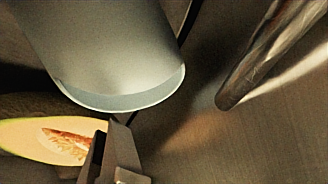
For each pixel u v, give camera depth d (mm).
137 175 116
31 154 290
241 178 223
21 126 237
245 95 190
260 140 190
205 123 245
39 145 273
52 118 232
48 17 138
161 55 151
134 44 139
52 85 262
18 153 283
